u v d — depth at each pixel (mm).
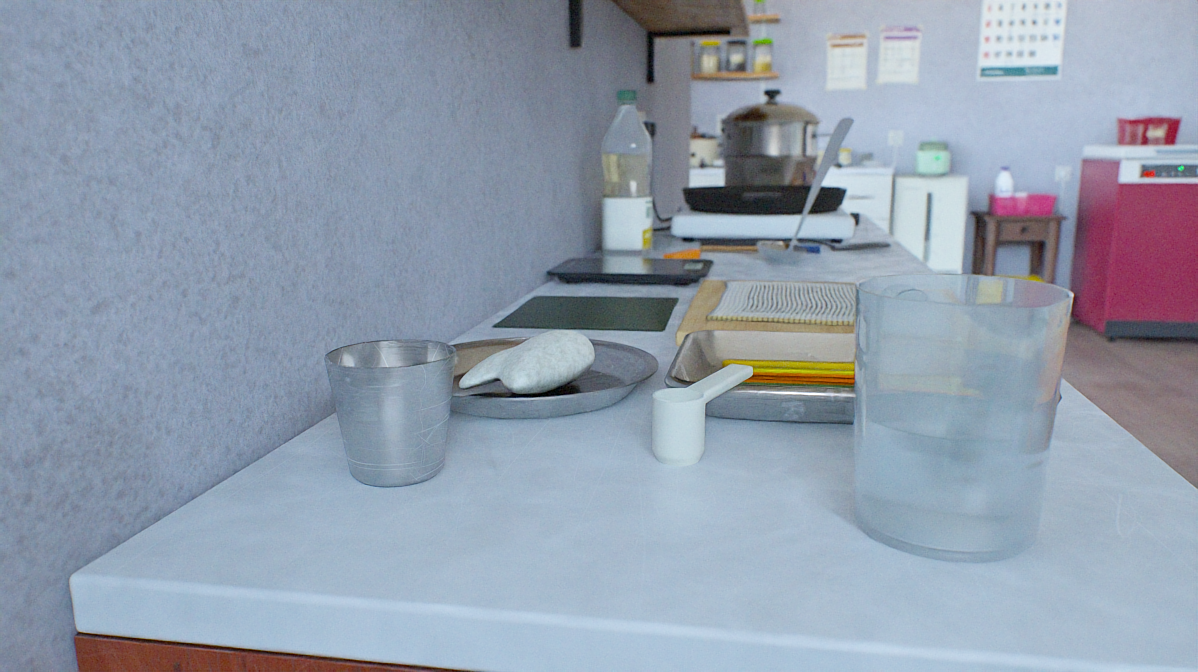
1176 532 451
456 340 908
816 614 376
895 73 5120
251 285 565
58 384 414
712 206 1784
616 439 600
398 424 505
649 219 1531
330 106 659
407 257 805
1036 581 402
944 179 4779
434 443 523
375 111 733
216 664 411
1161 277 4440
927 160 4991
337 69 667
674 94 2849
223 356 539
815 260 1491
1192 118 4899
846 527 460
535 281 1243
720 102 5326
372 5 722
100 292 438
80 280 426
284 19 594
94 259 434
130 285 459
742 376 617
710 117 5354
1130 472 533
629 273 1234
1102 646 351
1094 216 4717
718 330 796
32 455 401
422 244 839
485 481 528
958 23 5013
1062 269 5169
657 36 2208
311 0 628
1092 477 525
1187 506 483
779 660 361
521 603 387
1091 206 4766
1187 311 4449
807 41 5173
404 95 789
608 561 425
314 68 634
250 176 561
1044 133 5045
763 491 509
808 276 1315
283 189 599
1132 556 426
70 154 417
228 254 541
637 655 372
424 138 836
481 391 715
